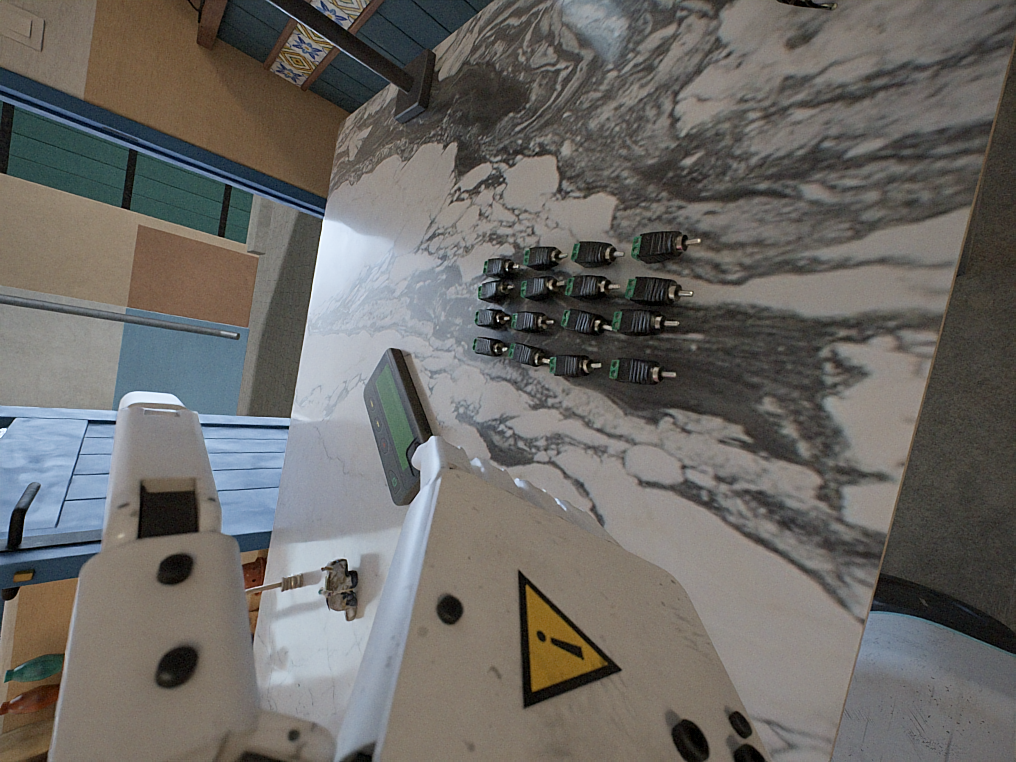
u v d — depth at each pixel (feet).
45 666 4.134
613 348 0.814
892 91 0.543
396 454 1.315
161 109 4.220
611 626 0.281
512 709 0.194
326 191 5.383
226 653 0.174
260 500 3.316
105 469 3.231
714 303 0.682
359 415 1.635
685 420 0.697
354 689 0.217
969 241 1.774
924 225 0.508
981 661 1.377
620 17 0.886
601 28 0.922
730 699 0.288
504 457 1.008
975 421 2.093
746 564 0.610
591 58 0.935
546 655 0.230
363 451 1.576
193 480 0.254
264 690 2.129
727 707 0.279
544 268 0.950
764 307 0.627
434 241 1.353
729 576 0.625
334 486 1.743
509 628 0.232
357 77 4.505
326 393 1.921
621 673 0.251
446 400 1.211
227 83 4.531
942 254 0.494
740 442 0.632
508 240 1.081
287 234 12.408
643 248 0.739
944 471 2.153
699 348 0.692
